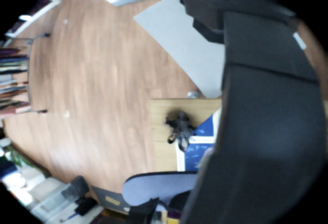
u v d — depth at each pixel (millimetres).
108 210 1997
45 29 1523
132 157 1530
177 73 1193
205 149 459
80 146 1745
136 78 1302
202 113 435
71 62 1478
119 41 1259
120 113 1434
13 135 2675
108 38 1282
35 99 1868
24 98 2004
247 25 59
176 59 511
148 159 1478
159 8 471
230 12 68
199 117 441
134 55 1255
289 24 60
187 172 219
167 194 218
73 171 1990
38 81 1754
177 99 447
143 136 1424
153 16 487
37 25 1572
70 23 1370
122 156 1568
